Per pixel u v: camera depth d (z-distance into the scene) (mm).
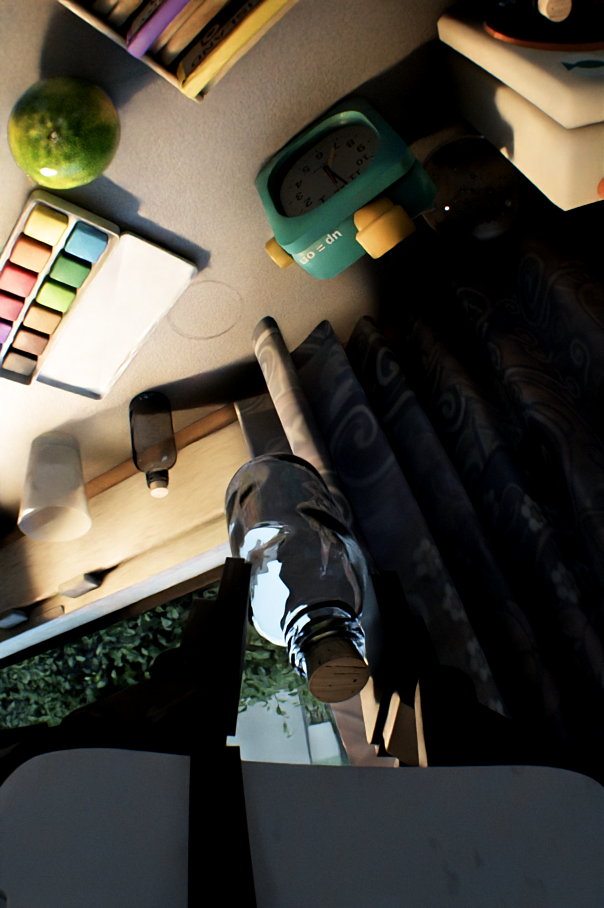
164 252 375
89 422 508
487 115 283
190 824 60
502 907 52
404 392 382
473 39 252
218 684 108
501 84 257
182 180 341
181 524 483
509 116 258
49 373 441
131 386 486
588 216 396
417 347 430
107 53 258
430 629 302
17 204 316
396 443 392
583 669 266
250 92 302
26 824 57
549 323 370
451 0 274
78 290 384
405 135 353
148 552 503
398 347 458
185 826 61
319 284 449
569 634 277
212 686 100
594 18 231
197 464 505
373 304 483
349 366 394
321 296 460
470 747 91
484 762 87
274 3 208
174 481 508
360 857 59
